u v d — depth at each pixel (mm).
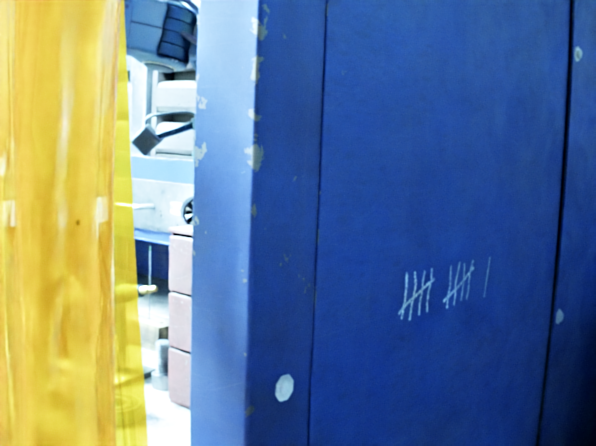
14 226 2048
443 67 733
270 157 552
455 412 837
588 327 1168
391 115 670
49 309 1171
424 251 740
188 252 965
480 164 816
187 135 1382
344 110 615
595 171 1112
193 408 596
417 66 695
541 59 922
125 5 739
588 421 1240
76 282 1349
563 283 1050
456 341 817
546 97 946
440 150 744
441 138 743
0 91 1731
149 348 1247
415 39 688
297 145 574
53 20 687
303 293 599
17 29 692
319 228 606
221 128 557
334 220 621
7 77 1782
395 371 723
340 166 619
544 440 1072
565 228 1031
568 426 1154
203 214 574
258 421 573
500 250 880
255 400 568
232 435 573
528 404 1014
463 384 844
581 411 1199
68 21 698
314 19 574
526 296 960
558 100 980
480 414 891
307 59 573
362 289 663
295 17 557
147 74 1413
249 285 552
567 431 1154
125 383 1071
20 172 1672
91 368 1111
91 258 2262
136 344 1269
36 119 1667
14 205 1696
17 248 1421
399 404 736
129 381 1078
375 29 637
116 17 734
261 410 575
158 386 1063
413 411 760
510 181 882
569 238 1049
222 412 578
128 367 1125
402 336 725
